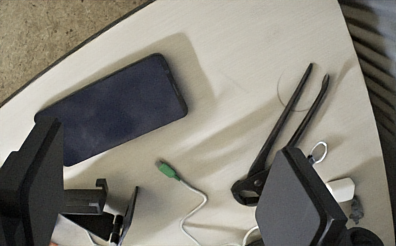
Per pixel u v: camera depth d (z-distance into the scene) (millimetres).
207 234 460
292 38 347
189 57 346
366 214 487
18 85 1224
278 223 103
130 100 351
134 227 441
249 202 427
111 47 332
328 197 86
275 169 111
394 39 343
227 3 324
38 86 340
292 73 366
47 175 84
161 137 384
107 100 348
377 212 489
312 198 87
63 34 1161
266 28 340
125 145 384
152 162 398
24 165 72
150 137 383
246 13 331
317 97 375
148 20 324
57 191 100
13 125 357
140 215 433
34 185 72
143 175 405
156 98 353
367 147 425
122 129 365
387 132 511
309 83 373
